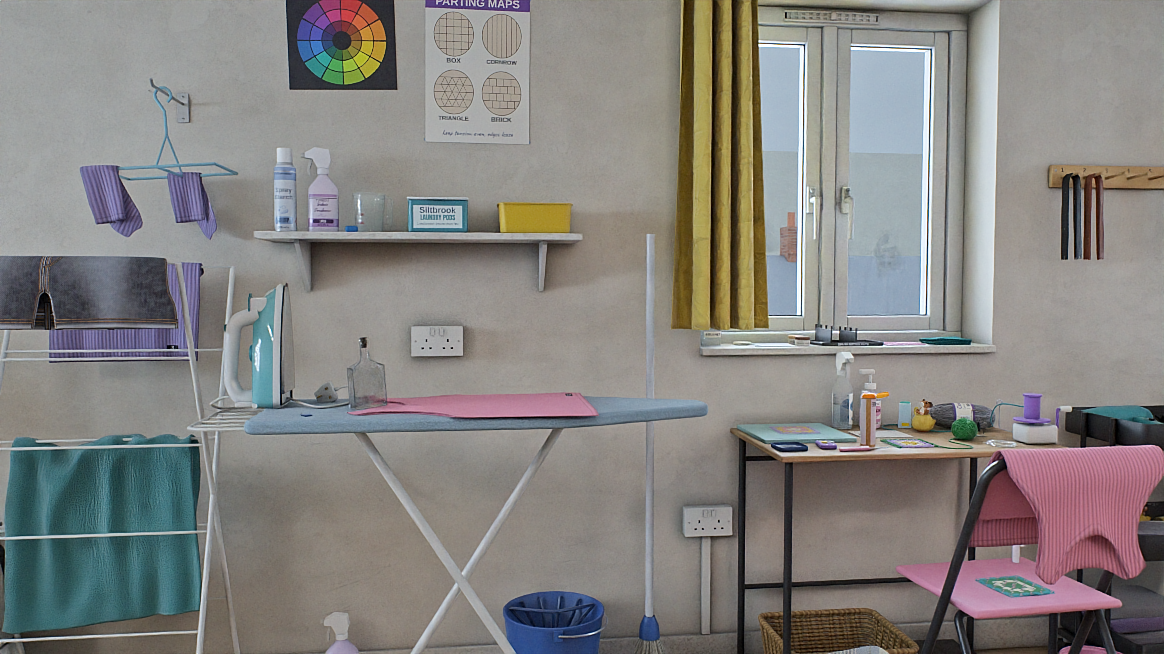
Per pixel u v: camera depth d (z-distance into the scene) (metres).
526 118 2.516
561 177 2.538
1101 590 1.974
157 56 2.386
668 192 2.579
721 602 2.660
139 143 2.392
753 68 2.532
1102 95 2.733
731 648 2.656
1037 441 2.334
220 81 2.410
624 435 2.598
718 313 2.456
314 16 2.431
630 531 2.614
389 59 2.461
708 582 2.635
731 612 2.665
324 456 2.493
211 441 2.453
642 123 2.559
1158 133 2.763
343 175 2.462
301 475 2.488
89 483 2.148
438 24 2.473
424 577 2.545
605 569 2.610
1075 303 2.756
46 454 2.140
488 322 2.532
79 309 1.874
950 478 2.732
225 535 2.470
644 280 2.583
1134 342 2.788
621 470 2.602
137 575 2.161
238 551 2.476
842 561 2.702
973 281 2.827
